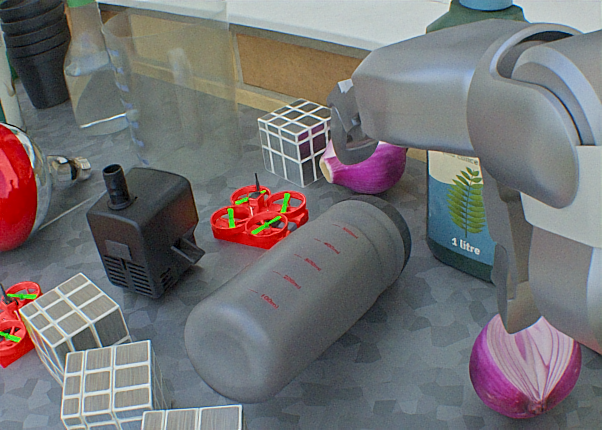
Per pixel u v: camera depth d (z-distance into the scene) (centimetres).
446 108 24.1
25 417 46.2
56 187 68.3
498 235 27.2
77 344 45.3
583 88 17.0
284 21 69.1
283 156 67.8
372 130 28.8
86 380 41.1
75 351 45.4
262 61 79.8
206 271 58.5
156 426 37.6
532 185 19.8
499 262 27.9
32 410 46.8
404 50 26.7
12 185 58.6
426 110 24.8
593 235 18.1
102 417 39.0
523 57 19.5
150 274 52.9
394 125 26.7
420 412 43.5
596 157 17.0
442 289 53.2
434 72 24.2
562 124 17.7
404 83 25.2
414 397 44.6
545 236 20.9
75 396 40.0
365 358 48.2
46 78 90.4
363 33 63.3
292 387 46.7
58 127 87.4
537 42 22.7
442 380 45.5
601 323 18.4
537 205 21.0
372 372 47.0
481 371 39.7
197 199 68.2
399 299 52.9
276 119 67.6
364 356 48.4
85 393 40.1
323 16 67.9
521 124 19.1
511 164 20.4
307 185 67.8
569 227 19.3
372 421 43.4
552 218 20.2
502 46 21.3
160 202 52.3
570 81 17.3
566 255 19.6
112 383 40.8
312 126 65.5
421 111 25.0
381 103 26.9
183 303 55.4
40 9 85.0
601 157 16.9
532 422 41.2
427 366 46.8
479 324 49.5
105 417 39.0
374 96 27.2
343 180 62.4
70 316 46.4
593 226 18.0
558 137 17.8
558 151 17.9
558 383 38.0
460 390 44.5
